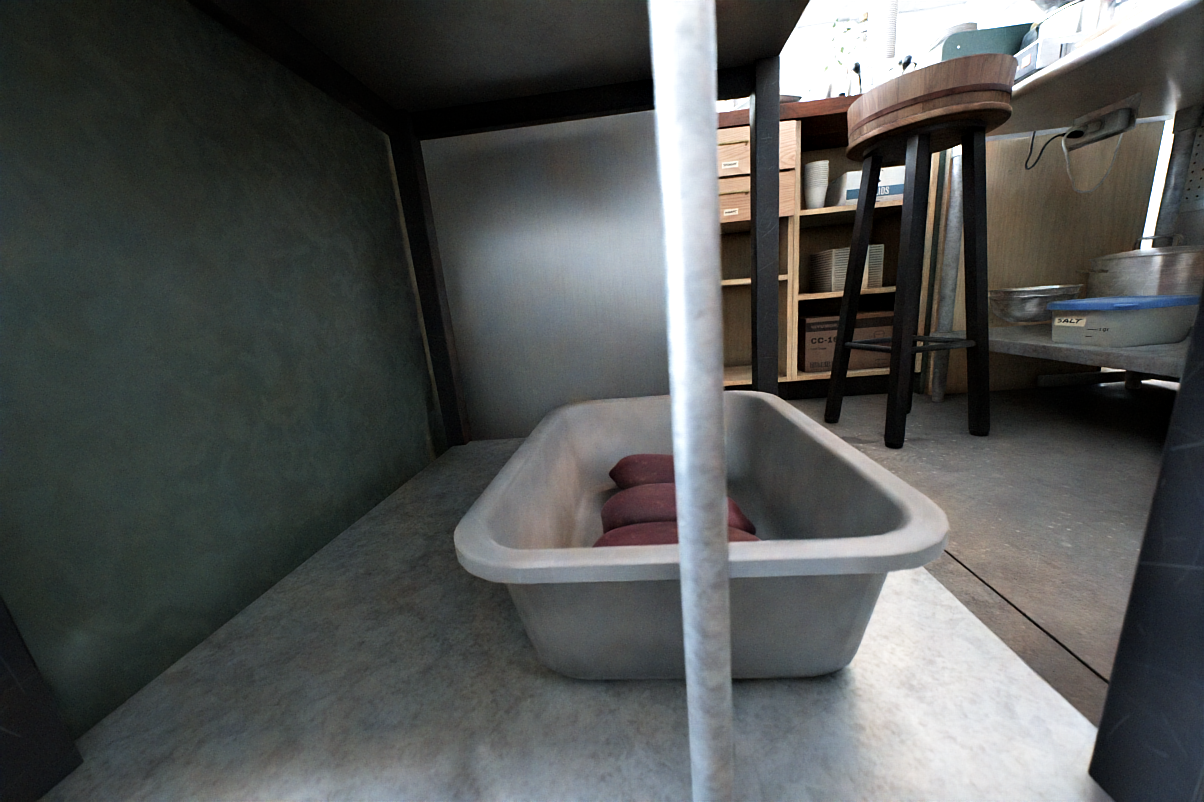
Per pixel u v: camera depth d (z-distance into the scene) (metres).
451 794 0.209
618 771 0.213
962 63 0.926
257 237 0.445
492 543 0.231
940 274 1.516
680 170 0.121
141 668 0.320
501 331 0.822
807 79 5.294
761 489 0.465
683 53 0.113
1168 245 1.344
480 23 0.478
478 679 0.274
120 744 0.252
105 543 0.304
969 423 1.191
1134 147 1.382
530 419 0.862
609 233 0.764
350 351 0.575
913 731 0.219
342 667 0.294
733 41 0.556
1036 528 0.739
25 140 0.278
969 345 1.130
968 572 0.647
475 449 0.749
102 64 0.322
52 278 0.286
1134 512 0.760
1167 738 0.162
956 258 1.397
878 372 1.633
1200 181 1.304
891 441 1.143
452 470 0.656
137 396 0.330
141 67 0.348
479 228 0.779
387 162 0.695
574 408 0.529
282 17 0.442
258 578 0.419
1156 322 0.938
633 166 0.735
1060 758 0.201
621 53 0.560
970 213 1.078
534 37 0.511
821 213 1.516
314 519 0.493
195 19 0.396
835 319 1.647
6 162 0.269
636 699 0.250
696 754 0.176
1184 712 0.156
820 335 1.668
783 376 1.681
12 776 0.216
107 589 0.303
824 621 0.227
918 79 0.964
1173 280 1.137
